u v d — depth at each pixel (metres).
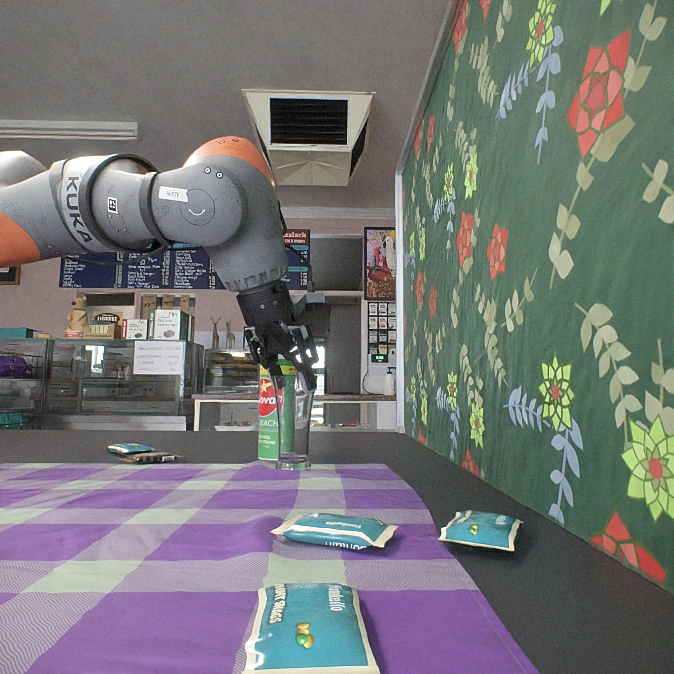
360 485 0.613
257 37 2.829
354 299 10.557
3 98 3.455
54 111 3.615
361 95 3.361
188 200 0.565
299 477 0.645
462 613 0.268
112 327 3.104
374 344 5.407
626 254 0.348
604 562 0.351
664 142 0.310
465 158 0.765
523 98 0.537
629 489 0.342
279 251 0.651
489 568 0.337
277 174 3.865
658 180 0.315
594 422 0.387
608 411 0.368
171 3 2.582
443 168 0.912
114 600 0.281
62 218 0.645
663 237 0.310
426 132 1.077
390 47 2.903
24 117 3.699
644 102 0.330
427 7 2.595
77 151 4.233
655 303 0.317
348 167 3.723
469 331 0.732
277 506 0.503
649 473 0.321
